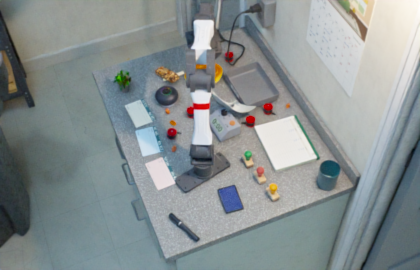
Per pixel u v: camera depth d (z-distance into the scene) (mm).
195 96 1774
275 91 2189
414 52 1389
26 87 3222
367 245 2226
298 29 2001
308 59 2003
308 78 2055
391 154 1704
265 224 1885
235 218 1870
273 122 2102
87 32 3499
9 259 2738
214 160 2004
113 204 2919
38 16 3276
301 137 2055
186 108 2176
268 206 1896
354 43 1662
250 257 2064
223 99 2201
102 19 3470
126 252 2748
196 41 1774
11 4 3150
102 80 2279
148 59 2349
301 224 2024
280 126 2090
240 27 2550
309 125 2110
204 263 1947
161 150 2050
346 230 2137
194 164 1912
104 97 2221
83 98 3385
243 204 1903
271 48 2287
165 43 3671
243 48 2361
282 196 1919
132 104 2192
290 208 1889
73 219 2869
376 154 1736
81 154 3125
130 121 2141
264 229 1934
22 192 2764
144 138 2086
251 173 1981
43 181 3018
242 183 1956
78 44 3536
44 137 3205
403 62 1440
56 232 2824
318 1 1789
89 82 3467
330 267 2473
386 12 1464
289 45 2121
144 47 3652
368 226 2043
